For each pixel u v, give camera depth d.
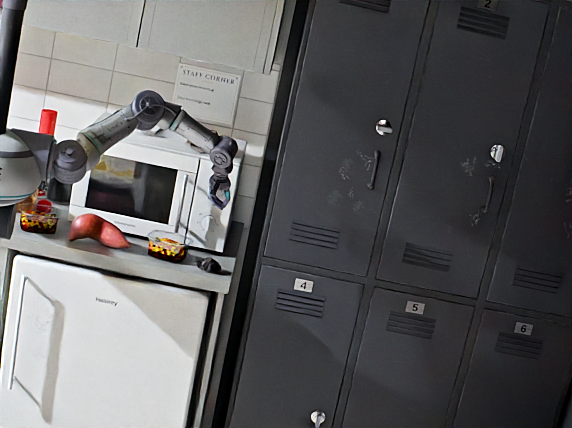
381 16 2.974
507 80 3.025
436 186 3.094
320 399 3.242
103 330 3.053
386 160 3.072
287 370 3.217
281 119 3.543
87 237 3.067
